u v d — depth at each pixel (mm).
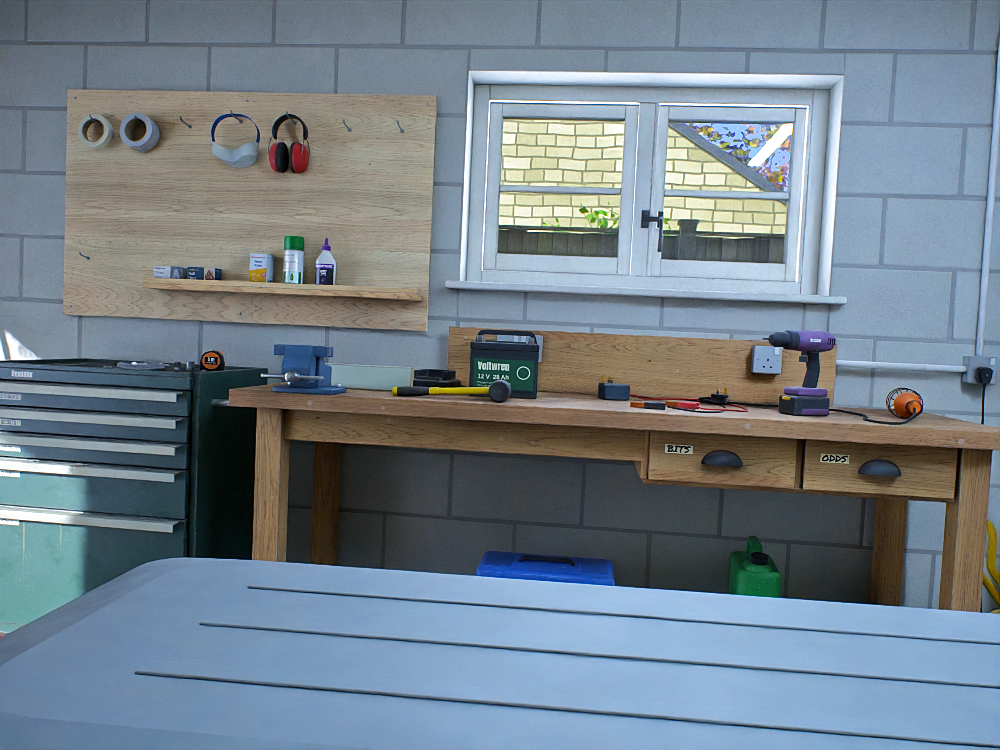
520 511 2627
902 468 1951
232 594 826
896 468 1943
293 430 2125
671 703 622
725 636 772
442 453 2647
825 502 2524
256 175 2649
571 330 2584
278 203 2645
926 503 2492
